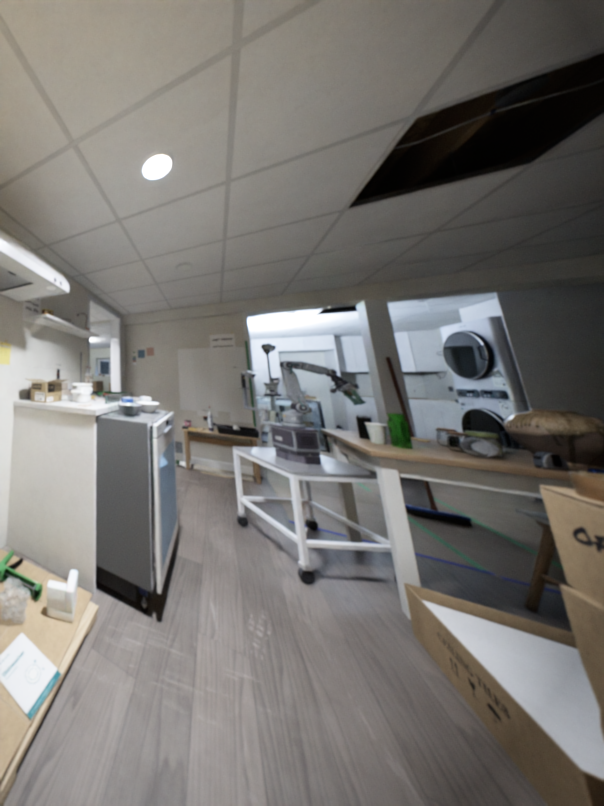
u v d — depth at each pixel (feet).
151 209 4.820
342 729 2.432
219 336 10.431
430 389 14.699
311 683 2.800
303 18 2.263
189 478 8.664
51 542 4.436
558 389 7.613
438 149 4.237
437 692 2.746
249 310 9.763
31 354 6.122
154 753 2.244
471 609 3.174
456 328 9.728
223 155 3.647
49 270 4.551
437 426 11.807
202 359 10.652
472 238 5.507
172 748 2.278
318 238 5.650
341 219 4.985
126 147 3.560
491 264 6.631
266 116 3.100
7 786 2.002
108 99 2.956
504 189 4.138
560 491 1.837
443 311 10.790
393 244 5.814
